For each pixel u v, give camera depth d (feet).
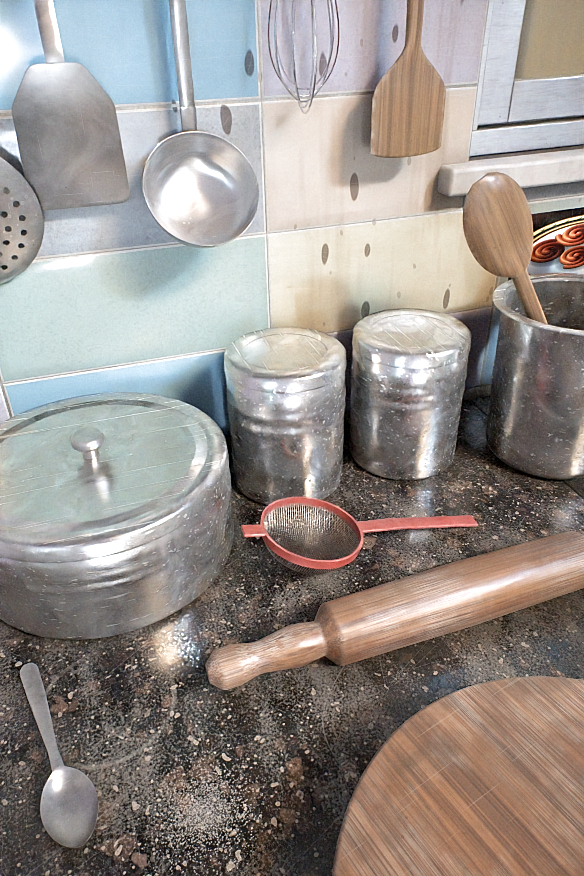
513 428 1.926
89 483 1.521
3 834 1.163
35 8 1.378
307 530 1.804
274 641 1.357
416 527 1.720
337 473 1.913
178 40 1.501
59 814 1.177
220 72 1.616
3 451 1.644
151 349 1.927
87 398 1.854
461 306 2.196
